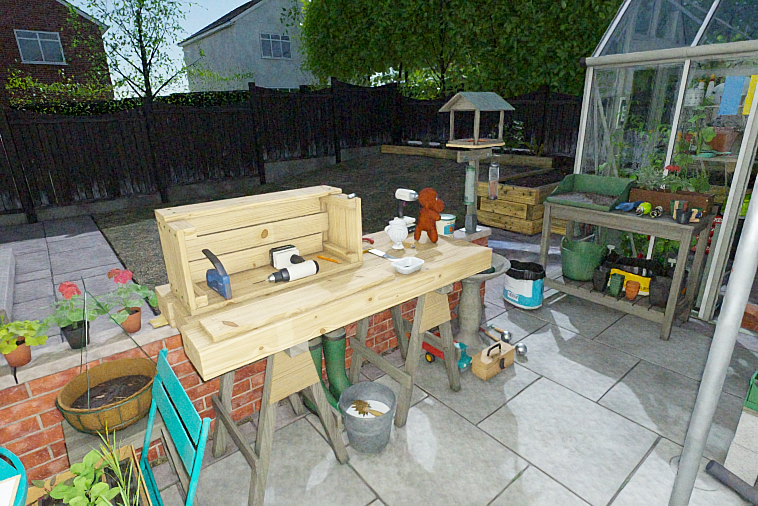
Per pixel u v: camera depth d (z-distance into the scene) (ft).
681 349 8.552
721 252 9.129
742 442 5.302
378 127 33.703
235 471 5.862
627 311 9.394
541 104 24.767
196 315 4.592
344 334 6.944
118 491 3.473
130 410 4.438
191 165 25.374
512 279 10.424
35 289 13.023
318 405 5.375
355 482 5.652
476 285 8.086
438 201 6.724
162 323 5.725
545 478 5.656
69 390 4.646
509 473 5.744
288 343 4.511
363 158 32.362
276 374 4.792
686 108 19.532
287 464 5.962
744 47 7.922
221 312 4.649
